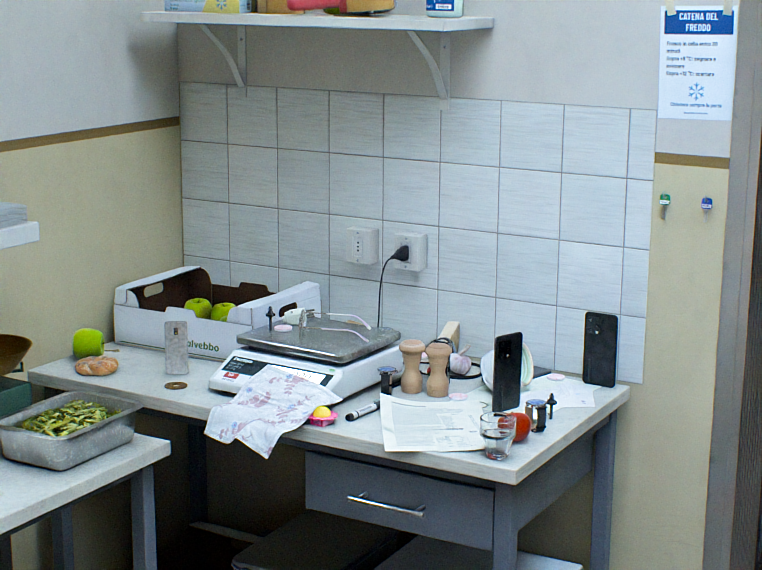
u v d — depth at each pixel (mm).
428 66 3091
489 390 2930
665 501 3005
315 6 2995
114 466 2610
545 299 3058
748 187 2771
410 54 3108
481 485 2550
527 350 2935
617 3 2840
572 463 2879
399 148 3170
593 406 2827
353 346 2876
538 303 3070
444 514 2598
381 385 2853
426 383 2978
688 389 2927
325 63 3227
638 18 2824
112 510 3435
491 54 3007
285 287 3413
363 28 2884
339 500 2718
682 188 2847
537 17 2935
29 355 3110
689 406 2933
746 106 2740
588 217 2966
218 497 3660
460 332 3184
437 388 2871
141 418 3492
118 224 3323
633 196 2905
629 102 2869
